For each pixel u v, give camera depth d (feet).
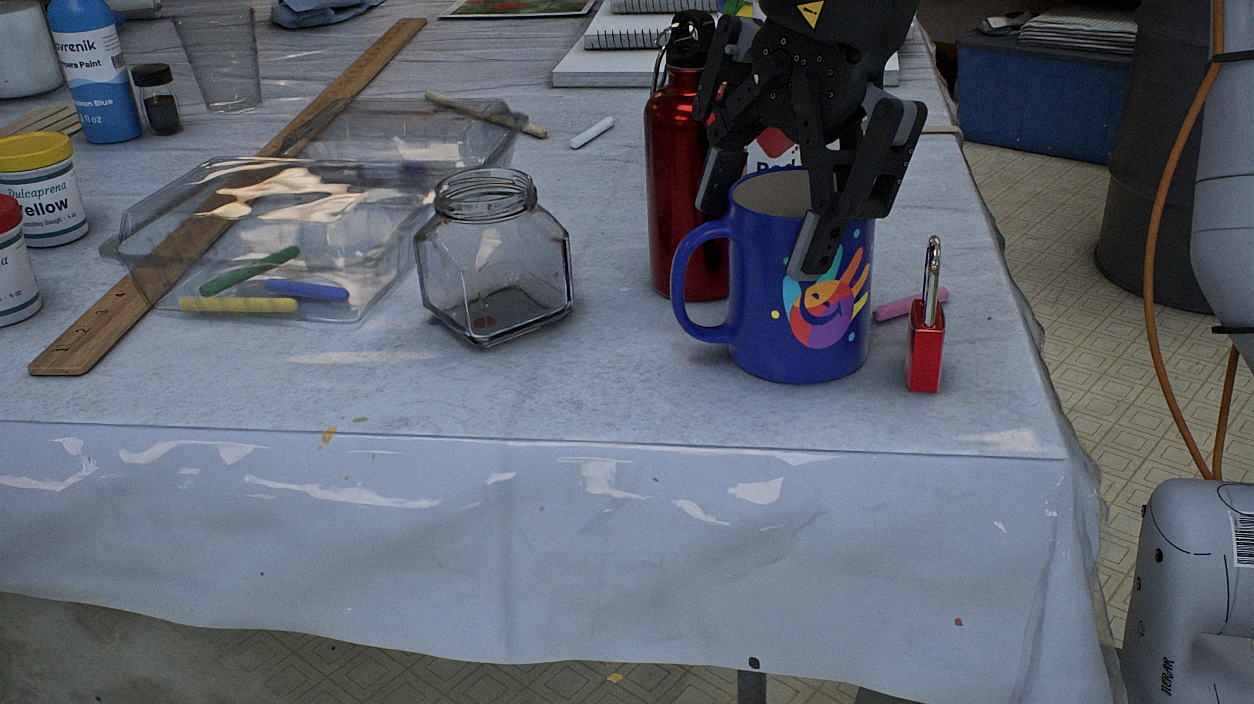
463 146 3.350
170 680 4.776
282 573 2.087
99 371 2.240
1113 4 9.770
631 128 3.422
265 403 2.095
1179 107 6.736
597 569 1.993
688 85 2.188
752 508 1.870
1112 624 4.778
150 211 3.001
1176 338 6.858
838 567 1.929
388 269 2.597
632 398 2.041
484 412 2.027
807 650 2.023
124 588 2.222
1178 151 2.192
